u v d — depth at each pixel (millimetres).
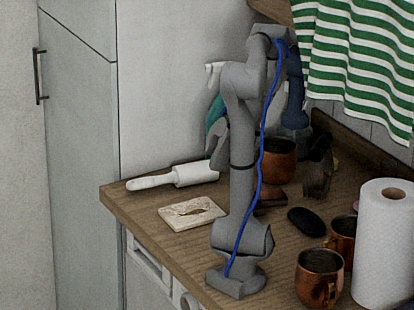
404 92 1599
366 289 2002
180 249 2192
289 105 2498
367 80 1675
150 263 2428
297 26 1808
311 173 2327
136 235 2293
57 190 2802
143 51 2329
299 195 2397
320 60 1742
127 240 2484
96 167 2517
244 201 1975
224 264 2071
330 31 1719
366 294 2007
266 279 2100
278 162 2395
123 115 2374
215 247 2043
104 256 2612
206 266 2138
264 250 2024
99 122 2434
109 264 2595
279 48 1939
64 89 2580
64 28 2486
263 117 1945
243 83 1824
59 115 2654
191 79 2432
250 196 1976
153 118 2422
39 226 2911
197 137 2516
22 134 2757
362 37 1650
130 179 2451
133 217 2301
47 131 2761
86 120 2502
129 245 2480
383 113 1680
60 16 2489
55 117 2683
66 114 2609
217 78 2471
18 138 2755
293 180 2459
